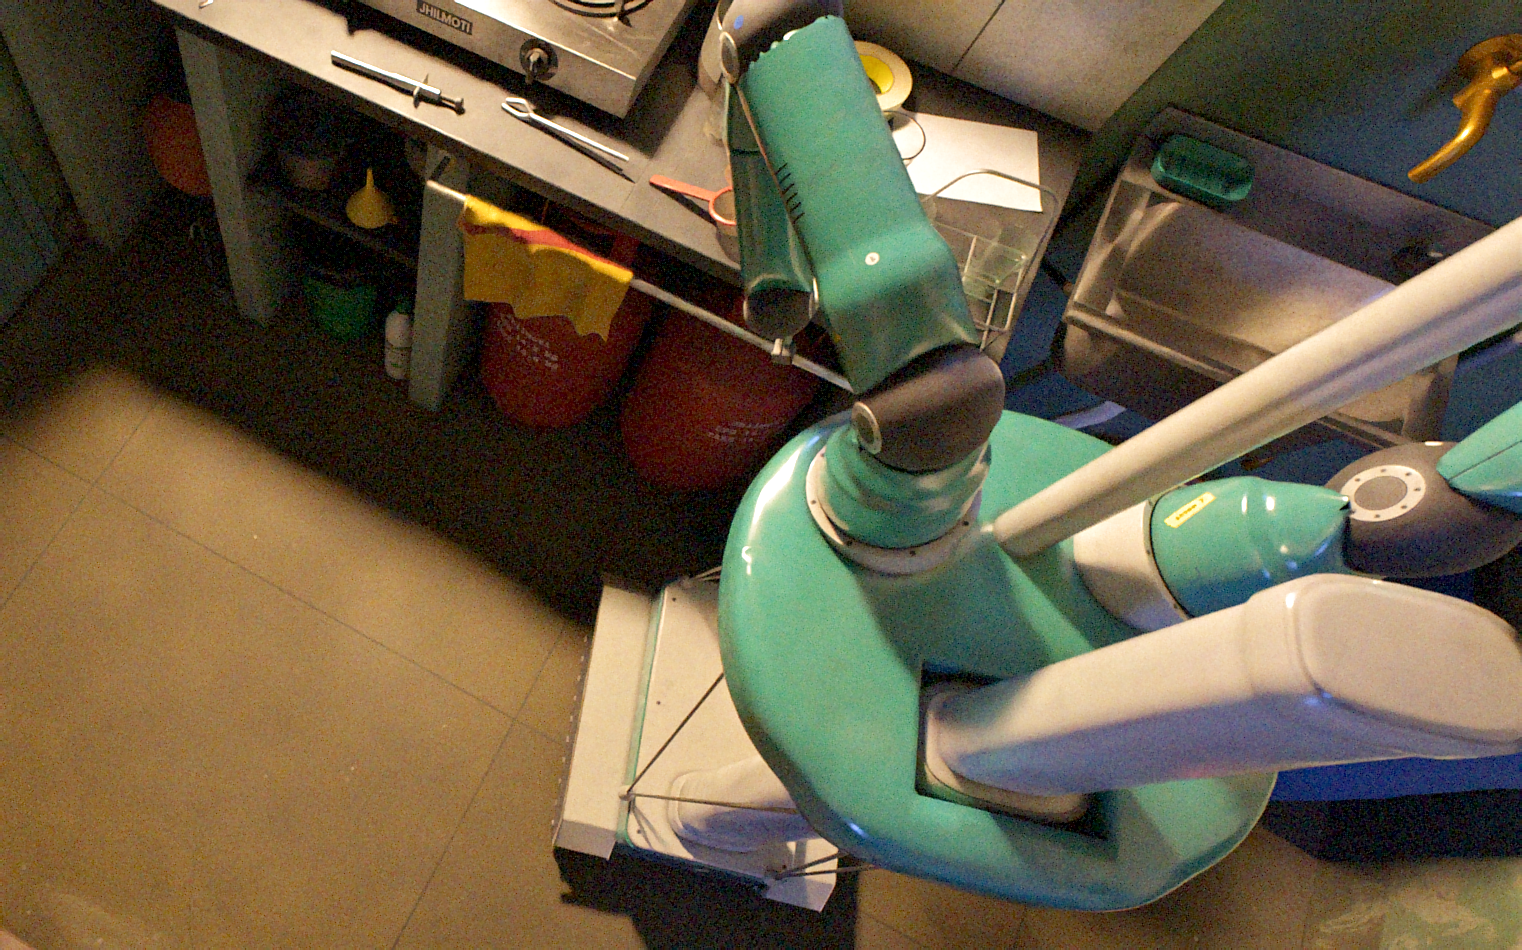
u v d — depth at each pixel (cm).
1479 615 51.2
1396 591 51.5
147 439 193.7
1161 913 168.3
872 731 80.2
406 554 186.9
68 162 184.9
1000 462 89.5
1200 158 119.9
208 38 128.1
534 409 182.3
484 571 186.2
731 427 158.6
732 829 130.8
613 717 161.1
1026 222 119.2
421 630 181.7
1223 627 55.1
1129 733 61.6
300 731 174.4
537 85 124.3
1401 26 101.9
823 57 67.1
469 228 128.8
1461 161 109.2
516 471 193.9
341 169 159.0
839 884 168.1
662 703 155.7
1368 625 50.6
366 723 175.3
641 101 124.0
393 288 208.2
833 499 82.0
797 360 119.9
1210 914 168.6
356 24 127.0
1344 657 49.9
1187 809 78.9
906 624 83.5
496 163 120.7
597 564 187.5
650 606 168.2
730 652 86.2
